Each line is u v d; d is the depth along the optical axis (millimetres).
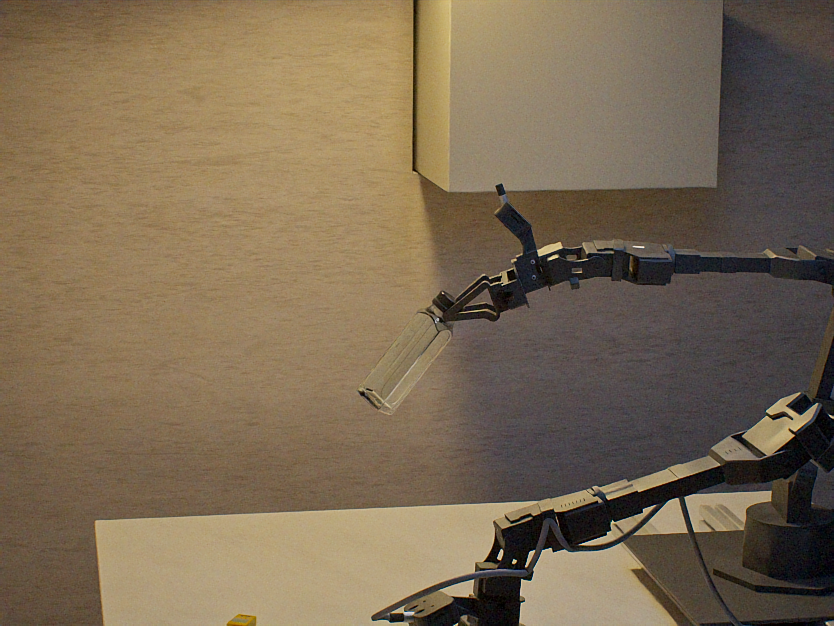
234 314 3642
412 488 3766
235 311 3641
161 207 3581
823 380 2840
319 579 2999
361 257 3665
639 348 3797
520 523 2221
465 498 3789
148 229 3584
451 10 3348
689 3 3421
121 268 3588
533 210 3708
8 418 3601
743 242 3796
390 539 3188
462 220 3687
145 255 3592
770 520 2861
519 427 3782
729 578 2861
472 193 3681
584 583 2991
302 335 3672
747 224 3790
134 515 3677
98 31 3504
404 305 3697
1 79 3489
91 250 3573
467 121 3388
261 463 3703
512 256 3717
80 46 3503
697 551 2302
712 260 2796
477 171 3407
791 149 3779
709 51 3443
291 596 2926
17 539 3645
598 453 3821
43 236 3552
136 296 3603
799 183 3794
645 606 2896
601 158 3443
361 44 3593
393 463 3750
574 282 2774
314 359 3685
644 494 2241
